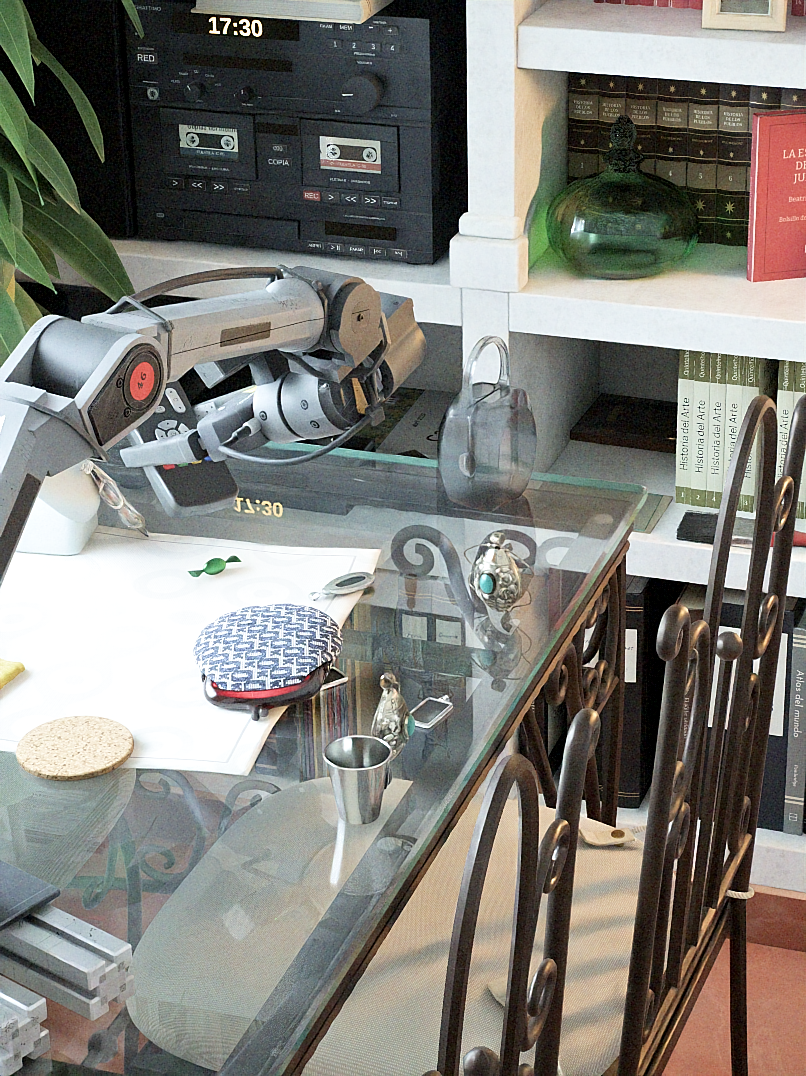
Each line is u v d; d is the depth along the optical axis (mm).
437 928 2177
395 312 2036
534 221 2890
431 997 2089
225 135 2914
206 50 2873
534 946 2147
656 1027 2049
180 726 2029
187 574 2274
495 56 2746
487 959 2130
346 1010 2087
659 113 2918
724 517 1898
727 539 1902
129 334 1742
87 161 2981
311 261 2932
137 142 2949
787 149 2783
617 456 3110
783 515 2134
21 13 2536
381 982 2107
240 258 2946
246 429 2054
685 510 2967
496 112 2772
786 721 2973
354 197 2885
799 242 2832
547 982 1713
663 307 2777
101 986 1676
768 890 3026
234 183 2930
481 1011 2076
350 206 2893
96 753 1979
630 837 2294
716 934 2303
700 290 2822
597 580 2328
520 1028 1619
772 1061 2853
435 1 2840
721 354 2889
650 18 2747
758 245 2823
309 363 1998
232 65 2869
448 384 3338
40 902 1727
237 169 2919
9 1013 1623
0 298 2680
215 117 2901
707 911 2191
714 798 2083
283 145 2888
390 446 3178
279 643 2063
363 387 2023
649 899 1915
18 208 2730
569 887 1687
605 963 2145
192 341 1817
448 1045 1441
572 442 3151
